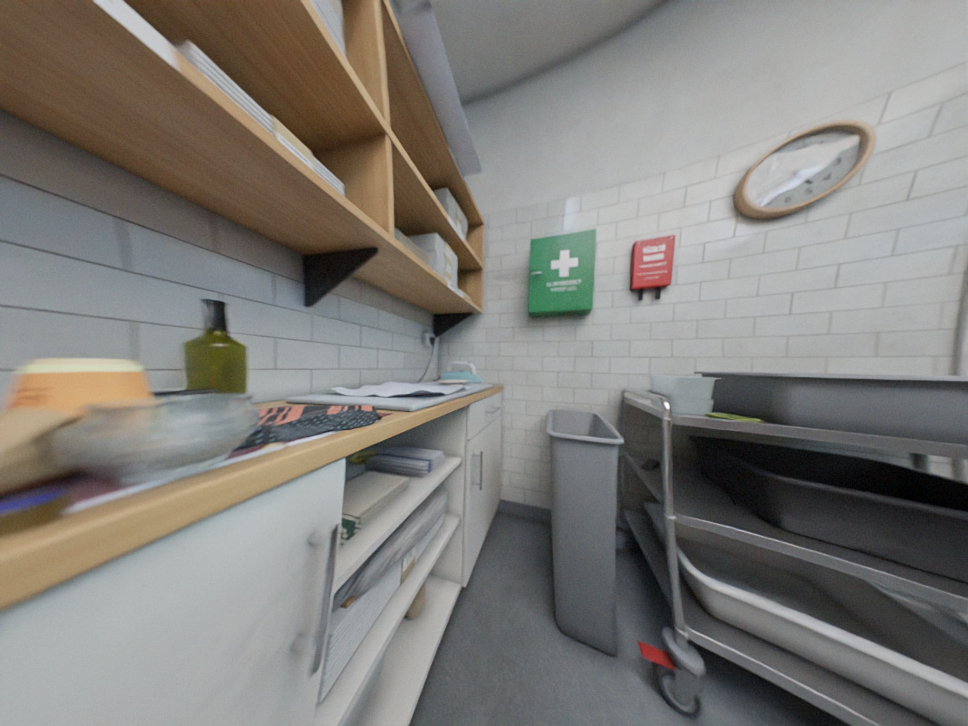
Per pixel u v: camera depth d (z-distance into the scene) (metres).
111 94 0.409
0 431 0.228
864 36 1.144
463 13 1.305
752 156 1.201
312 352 0.827
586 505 0.874
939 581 0.724
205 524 0.258
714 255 1.225
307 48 0.561
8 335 0.464
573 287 1.274
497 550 1.263
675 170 1.276
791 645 0.799
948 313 1.068
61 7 0.338
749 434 1.191
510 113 1.527
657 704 0.808
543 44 1.384
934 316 1.074
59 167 0.502
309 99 0.641
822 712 0.884
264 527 0.299
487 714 0.754
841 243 1.125
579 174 1.406
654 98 1.311
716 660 0.929
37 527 0.209
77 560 0.205
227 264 0.644
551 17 1.312
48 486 0.266
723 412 0.998
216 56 0.608
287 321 0.757
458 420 0.957
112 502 0.231
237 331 0.656
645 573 1.193
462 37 1.368
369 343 1.063
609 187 1.360
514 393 1.523
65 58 0.383
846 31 1.156
